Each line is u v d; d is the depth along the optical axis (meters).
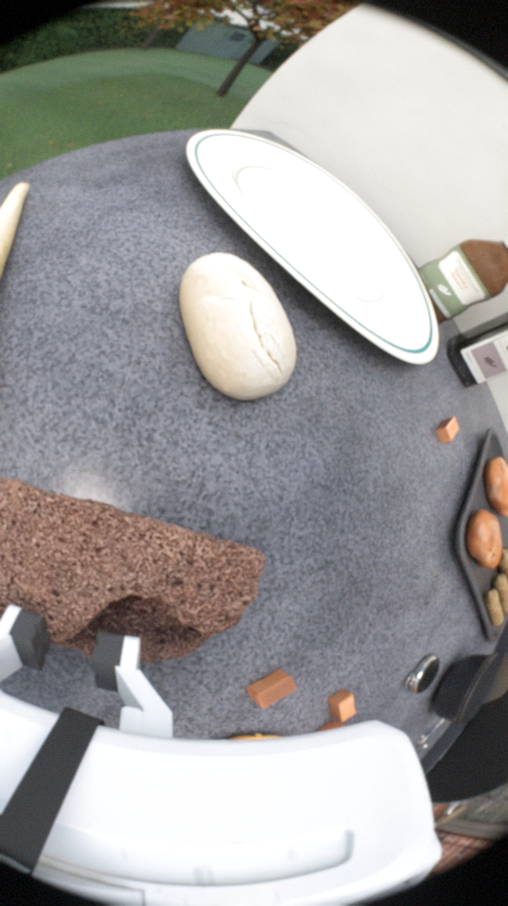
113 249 0.207
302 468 0.237
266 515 0.219
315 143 0.333
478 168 0.186
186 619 0.135
